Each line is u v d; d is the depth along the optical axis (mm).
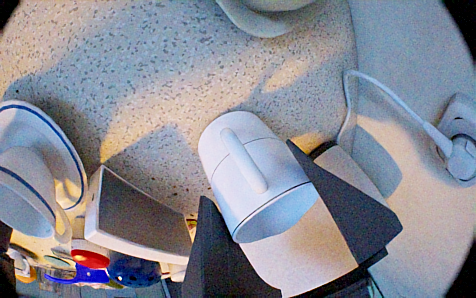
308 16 97
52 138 77
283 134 199
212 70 122
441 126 67
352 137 289
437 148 87
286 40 124
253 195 94
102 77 89
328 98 190
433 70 59
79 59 71
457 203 59
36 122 62
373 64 145
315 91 174
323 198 65
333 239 167
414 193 158
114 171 141
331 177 67
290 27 101
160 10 77
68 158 93
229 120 139
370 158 276
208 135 142
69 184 108
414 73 87
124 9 65
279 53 130
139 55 93
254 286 98
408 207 182
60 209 99
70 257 194
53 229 65
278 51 129
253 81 141
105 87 95
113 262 200
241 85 139
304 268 168
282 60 136
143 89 110
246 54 122
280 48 127
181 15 86
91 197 107
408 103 119
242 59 124
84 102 92
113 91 100
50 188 75
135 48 88
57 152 88
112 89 98
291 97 167
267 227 141
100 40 71
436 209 102
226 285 81
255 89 147
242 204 95
